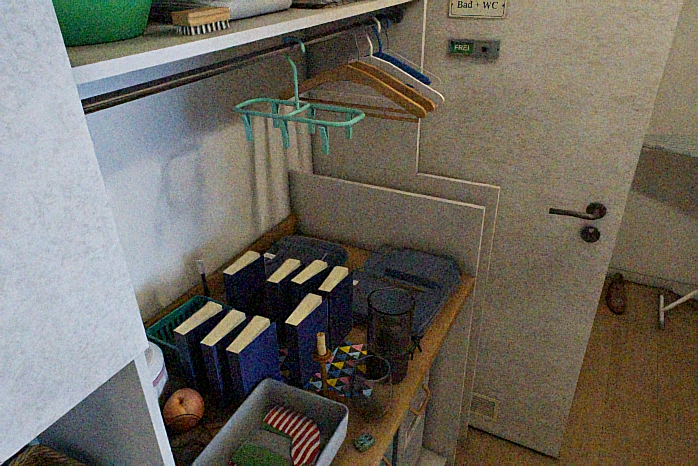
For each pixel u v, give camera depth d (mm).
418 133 1563
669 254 2849
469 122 1548
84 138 560
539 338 1774
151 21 877
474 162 1597
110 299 637
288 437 1024
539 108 1439
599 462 1977
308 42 1058
